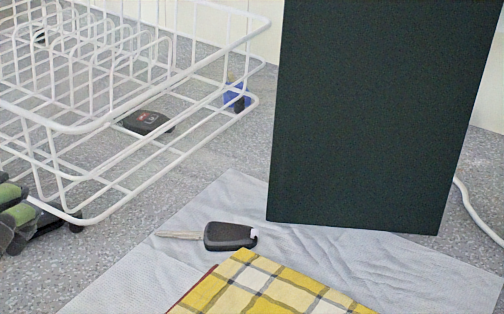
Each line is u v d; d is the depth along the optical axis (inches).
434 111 20.76
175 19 31.13
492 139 30.14
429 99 20.54
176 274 21.08
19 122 28.83
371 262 22.19
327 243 22.87
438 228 23.39
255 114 30.80
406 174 22.19
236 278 20.09
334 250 22.56
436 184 22.33
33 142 27.48
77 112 28.39
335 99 20.76
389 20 19.19
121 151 25.63
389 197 22.78
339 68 20.15
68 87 32.01
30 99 30.71
